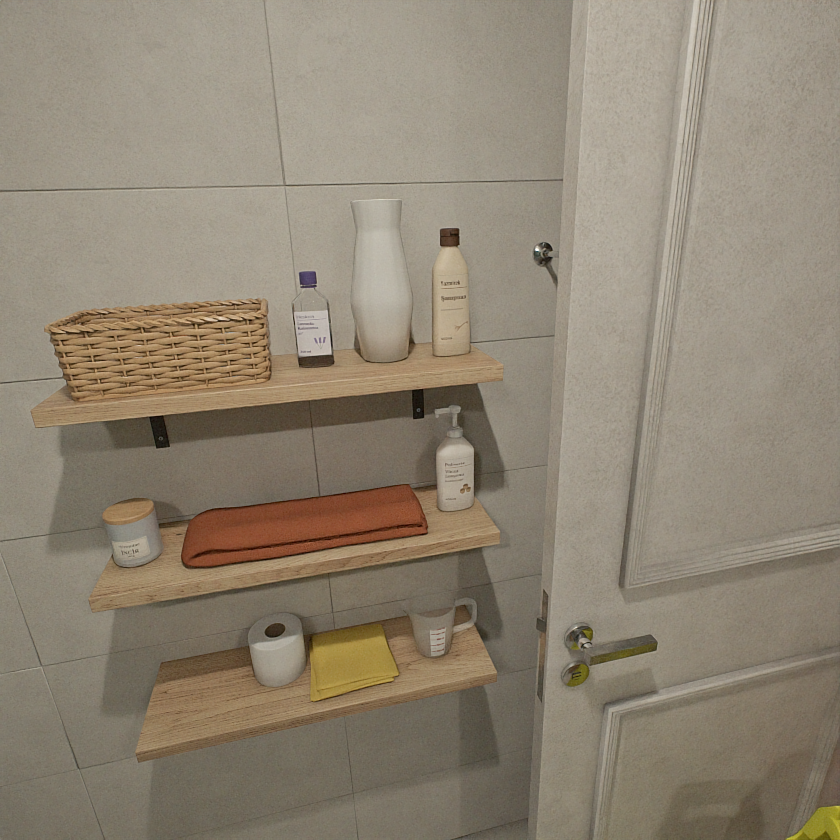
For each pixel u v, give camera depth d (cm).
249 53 84.1
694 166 69.2
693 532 90.8
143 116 83.6
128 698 117.9
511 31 91.6
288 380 83.4
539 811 107.1
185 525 105.0
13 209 83.7
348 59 87.4
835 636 110.7
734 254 74.8
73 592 106.8
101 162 84.3
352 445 110.3
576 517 84.3
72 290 89.2
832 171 74.0
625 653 88.6
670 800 115.9
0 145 80.7
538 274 107.3
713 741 112.3
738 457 87.5
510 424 117.4
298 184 91.8
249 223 92.1
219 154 87.7
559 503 82.6
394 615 127.3
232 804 135.3
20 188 83.0
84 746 119.3
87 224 86.6
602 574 89.7
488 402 114.3
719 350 79.6
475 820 159.7
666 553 91.0
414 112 92.3
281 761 134.4
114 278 90.1
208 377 79.8
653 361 76.1
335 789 142.0
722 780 118.0
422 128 93.4
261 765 133.3
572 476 81.5
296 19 84.0
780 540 96.3
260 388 80.1
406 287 88.3
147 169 86.1
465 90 93.0
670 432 82.6
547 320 111.1
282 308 98.0
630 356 76.8
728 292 76.6
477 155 97.1
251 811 137.6
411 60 89.6
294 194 92.2
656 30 62.8
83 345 74.0
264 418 104.1
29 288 87.7
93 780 122.9
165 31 80.8
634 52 63.1
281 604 119.0
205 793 132.0
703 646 101.9
